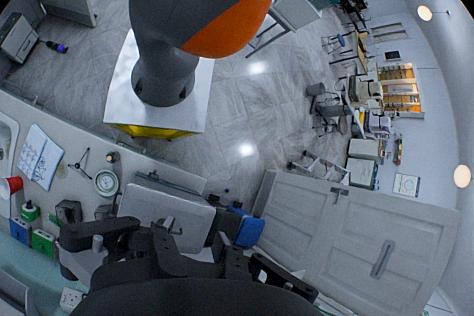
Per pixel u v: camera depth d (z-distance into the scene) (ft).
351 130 11.265
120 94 1.359
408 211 2.076
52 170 1.050
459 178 1.884
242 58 5.279
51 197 1.074
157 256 0.164
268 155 6.537
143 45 0.747
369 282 2.214
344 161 11.074
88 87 2.897
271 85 6.162
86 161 1.331
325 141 8.958
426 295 0.878
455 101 3.087
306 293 0.205
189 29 0.544
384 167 9.180
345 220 3.393
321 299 2.699
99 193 1.397
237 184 5.929
